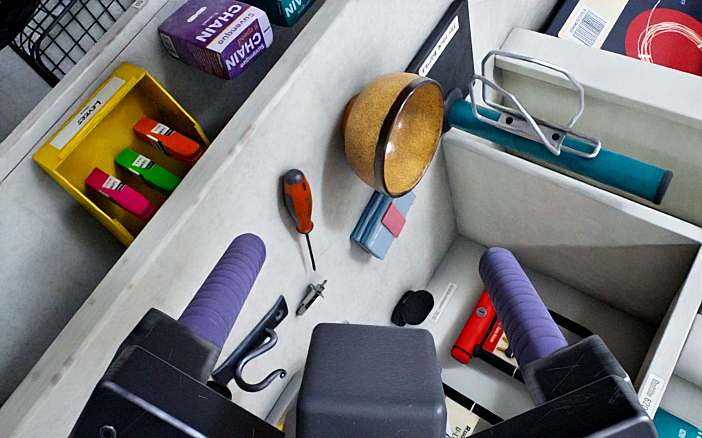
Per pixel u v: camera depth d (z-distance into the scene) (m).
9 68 1.007
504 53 0.661
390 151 0.647
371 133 0.547
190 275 0.498
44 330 0.739
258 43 0.700
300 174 0.542
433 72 0.700
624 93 0.795
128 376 0.138
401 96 0.543
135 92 0.715
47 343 0.750
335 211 0.662
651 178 0.640
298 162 0.568
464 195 0.927
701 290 0.649
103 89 0.671
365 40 0.585
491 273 0.236
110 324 0.444
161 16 0.710
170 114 0.734
